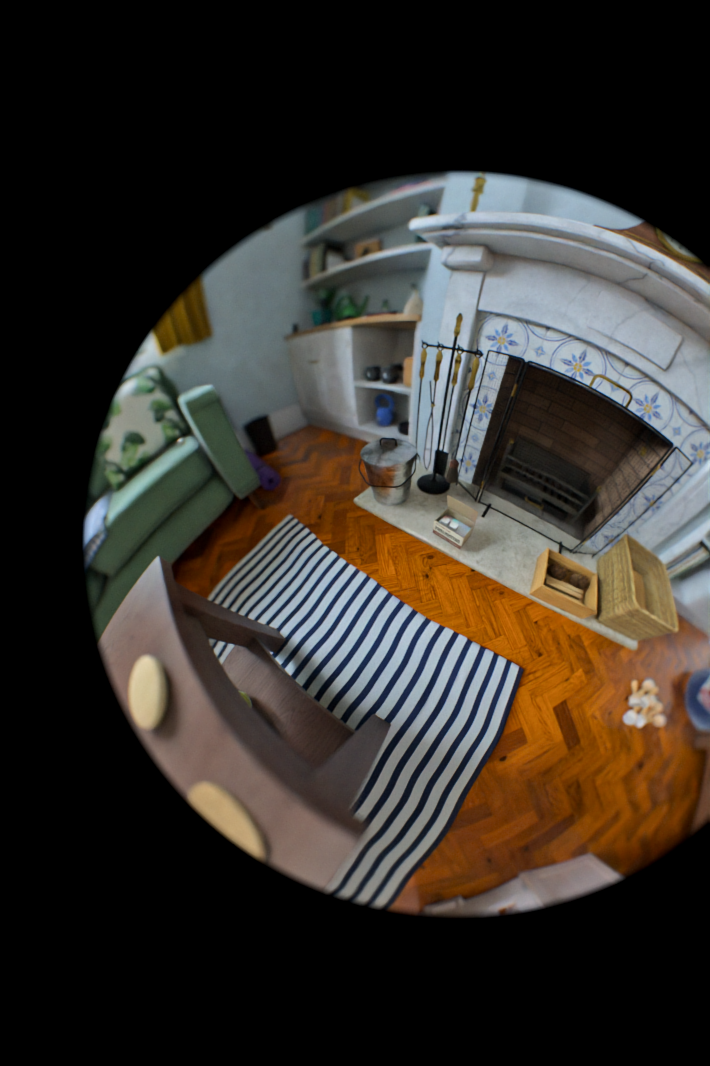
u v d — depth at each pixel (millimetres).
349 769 140
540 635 608
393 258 317
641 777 259
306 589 533
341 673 423
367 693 410
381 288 548
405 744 347
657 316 159
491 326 415
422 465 976
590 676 532
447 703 436
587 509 1020
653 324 180
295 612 481
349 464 957
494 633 589
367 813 195
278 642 397
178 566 377
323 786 89
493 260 220
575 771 321
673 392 280
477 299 339
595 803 231
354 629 505
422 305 458
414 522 757
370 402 987
